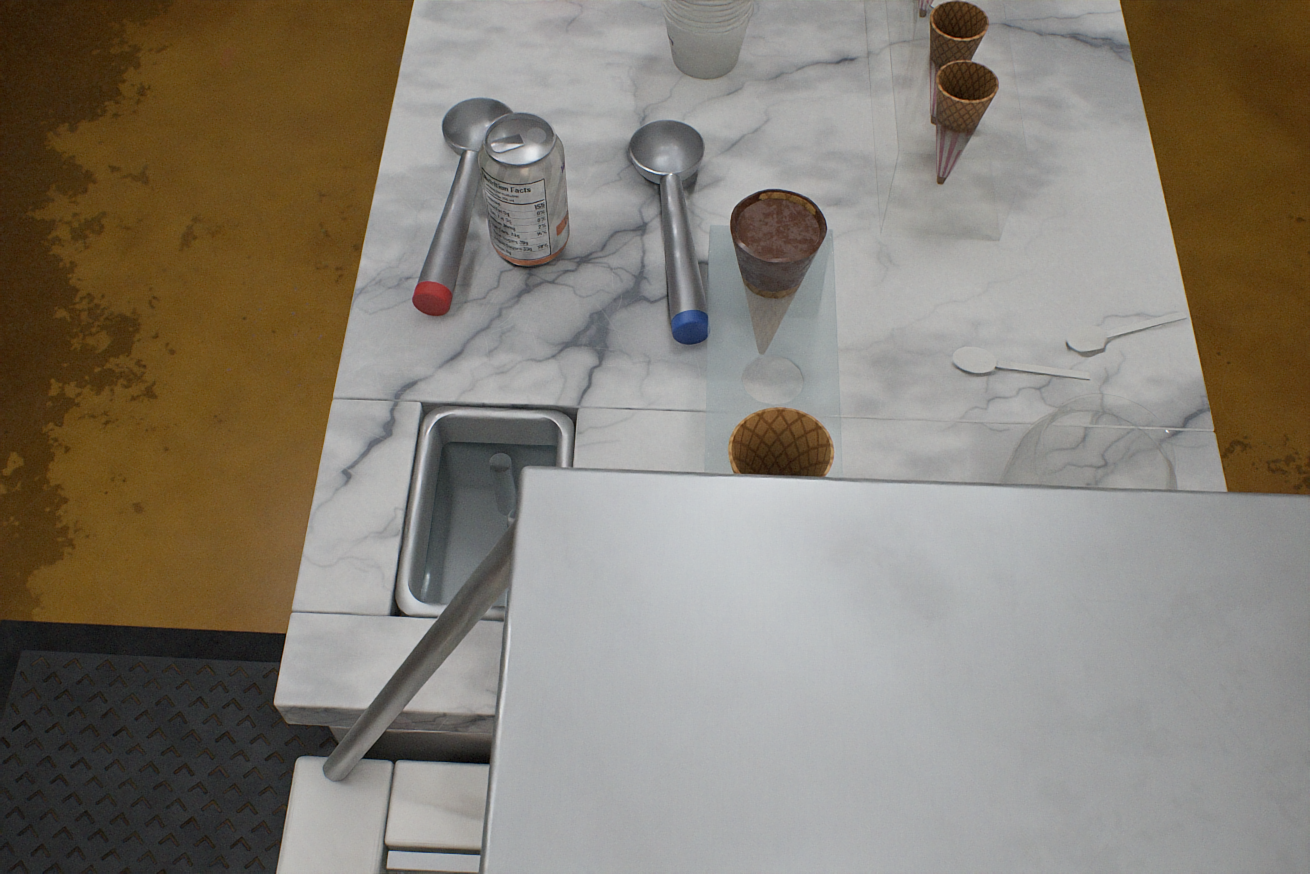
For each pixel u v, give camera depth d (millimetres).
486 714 892
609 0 1259
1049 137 1167
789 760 496
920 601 529
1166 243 1105
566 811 486
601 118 1178
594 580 534
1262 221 2296
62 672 1848
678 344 1049
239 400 2100
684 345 1049
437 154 1156
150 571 1944
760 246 902
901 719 504
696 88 1198
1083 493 555
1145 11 2578
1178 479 986
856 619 525
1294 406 2095
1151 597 530
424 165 1149
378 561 951
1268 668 514
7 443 2059
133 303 2201
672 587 533
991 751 497
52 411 2090
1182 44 2529
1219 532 545
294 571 1944
